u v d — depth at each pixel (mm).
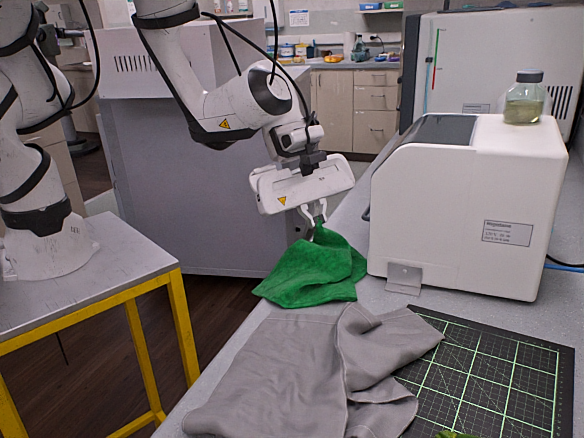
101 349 2061
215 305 2320
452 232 732
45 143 2587
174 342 2076
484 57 1424
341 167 872
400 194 740
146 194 2227
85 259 929
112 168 2315
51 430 1672
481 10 1380
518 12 1341
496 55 1409
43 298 820
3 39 696
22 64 748
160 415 1450
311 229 3050
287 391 589
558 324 696
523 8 1376
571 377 595
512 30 1365
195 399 599
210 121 777
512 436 521
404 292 788
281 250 2220
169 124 2036
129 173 2192
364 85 3941
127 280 860
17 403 1800
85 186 4086
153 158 2129
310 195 840
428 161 698
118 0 3689
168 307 2327
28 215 830
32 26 725
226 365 652
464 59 1448
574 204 1081
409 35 1482
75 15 5539
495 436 522
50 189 845
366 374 574
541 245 685
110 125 2096
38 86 787
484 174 673
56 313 783
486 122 791
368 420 521
